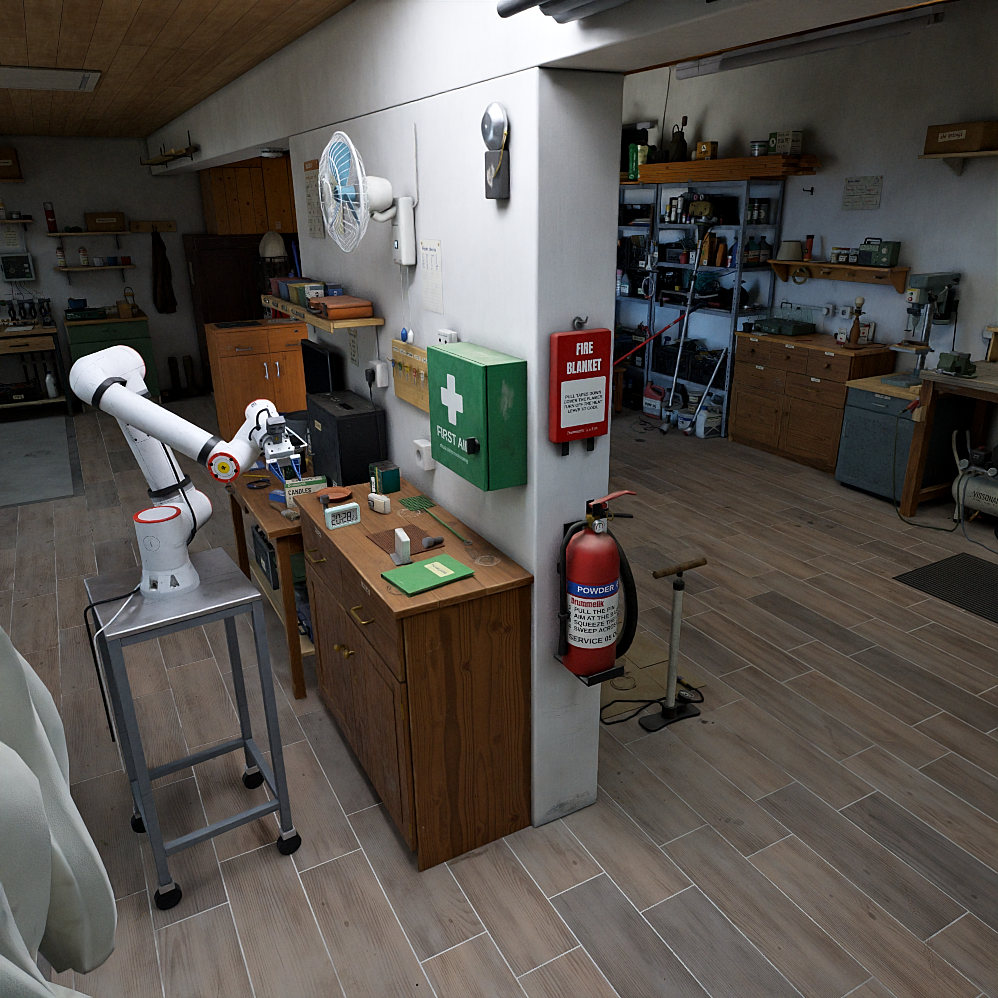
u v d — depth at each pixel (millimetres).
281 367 6376
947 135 4634
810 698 3105
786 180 5951
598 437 2119
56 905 859
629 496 5238
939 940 2091
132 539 4673
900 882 2268
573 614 2112
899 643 3476
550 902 2221
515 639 2224
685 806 2563
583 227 1900
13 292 7397
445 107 2124
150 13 2654
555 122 1783
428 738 2183
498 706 2271
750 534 4620
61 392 7598
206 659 3429
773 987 1973
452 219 2207
